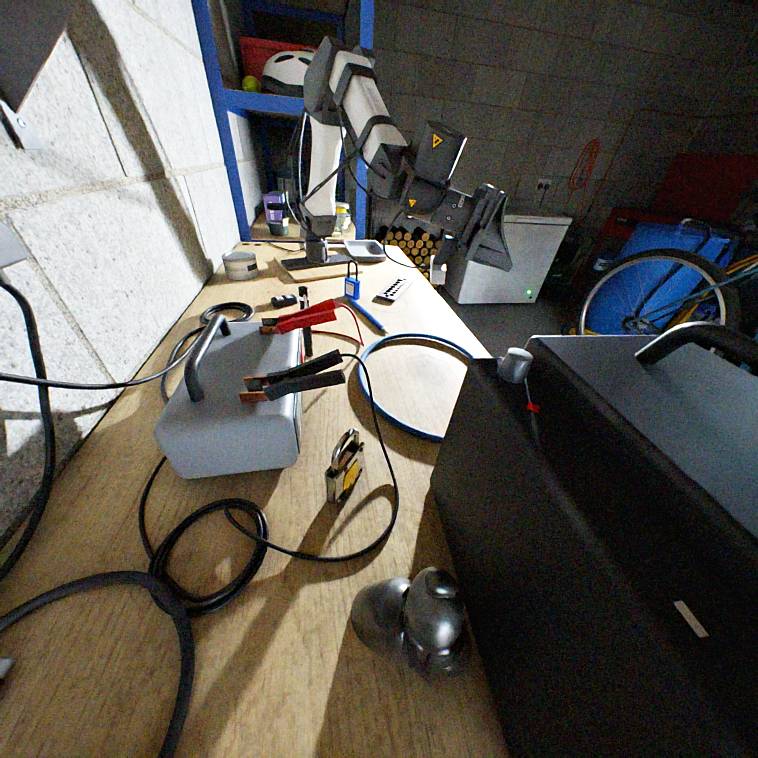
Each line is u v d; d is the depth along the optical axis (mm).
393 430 365
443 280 486
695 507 111
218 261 779
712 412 150
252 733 170
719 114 2608
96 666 187
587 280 3639
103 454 309
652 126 2691
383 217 2748
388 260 941
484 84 2281
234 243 939
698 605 96
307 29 1511
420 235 2675
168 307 512
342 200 1771
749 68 2416
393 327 581
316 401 396
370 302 669
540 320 2710
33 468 264
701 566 106
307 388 270
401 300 691
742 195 2239
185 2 655
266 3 1253
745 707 78
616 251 3454
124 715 172
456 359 505
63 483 281
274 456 284
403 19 1989
